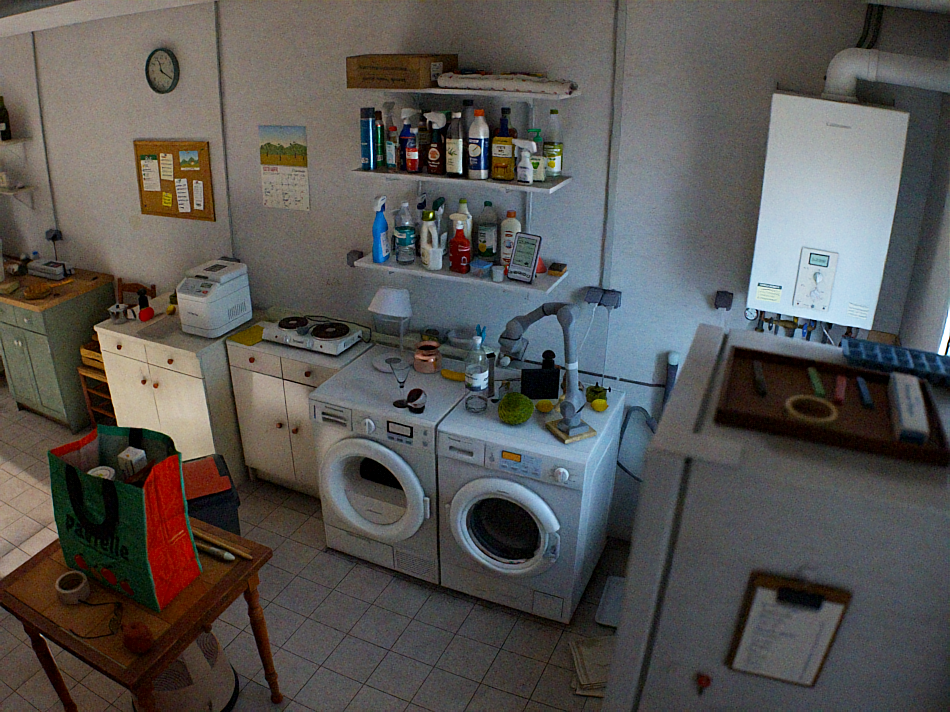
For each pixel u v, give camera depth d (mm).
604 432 2769
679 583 1167
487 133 2690
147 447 2159
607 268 2946
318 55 3123
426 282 3351
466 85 2583
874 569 1007
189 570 2053
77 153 4051
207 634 2514
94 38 3651
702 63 2490
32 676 2463
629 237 2872
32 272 4300
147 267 4133
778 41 2343
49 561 2082
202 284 3428
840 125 2061
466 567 3003
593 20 2590
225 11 3231
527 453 2645
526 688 2611
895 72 1974
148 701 1809
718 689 1222
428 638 2850
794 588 1067
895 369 1346
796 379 1307
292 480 3672
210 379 3454
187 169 3692
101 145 3931
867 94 2280
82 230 4289
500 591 2984
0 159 4440
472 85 2570
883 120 1996
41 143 4174
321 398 2974
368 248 3412
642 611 1223
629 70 2612
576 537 2702
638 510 1150
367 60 2646
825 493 999
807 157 2145
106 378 3978
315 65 3150
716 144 2586
